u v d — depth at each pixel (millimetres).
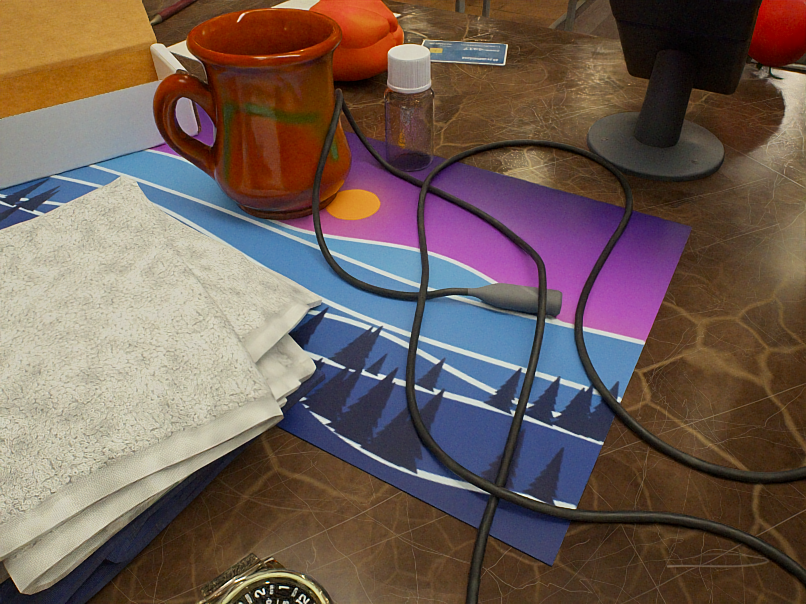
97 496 212
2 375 230
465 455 277
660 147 461
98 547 222
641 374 311
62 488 211
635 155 456
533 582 236
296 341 330
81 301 260
